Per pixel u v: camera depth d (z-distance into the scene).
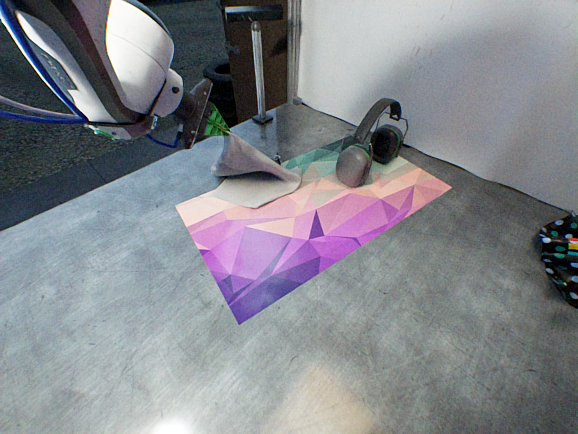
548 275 0.521
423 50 0.683
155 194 0.685
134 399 0.380
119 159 2.220
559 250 0.525
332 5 0.775
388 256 0.554
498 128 0.655
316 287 0.504
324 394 0.385
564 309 0.476
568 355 0.423
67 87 0.264
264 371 0.405
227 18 0.711
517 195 0.690
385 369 0.408
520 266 0.539
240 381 0.396
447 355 0.422
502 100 0.624
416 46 0.688
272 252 0.559
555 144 0.601
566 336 0.444
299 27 0.898
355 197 0.681
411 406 0.376
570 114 0.559
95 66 0.227
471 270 0.532
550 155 0.618
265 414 0.368
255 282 0.510
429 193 0.693
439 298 0.490
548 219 0.631
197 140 2.437
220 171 0.694
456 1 0.587
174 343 0.432
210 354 0.421
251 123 0.954
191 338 0.438
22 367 0.407
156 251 0.560
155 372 0.403
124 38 0.311
